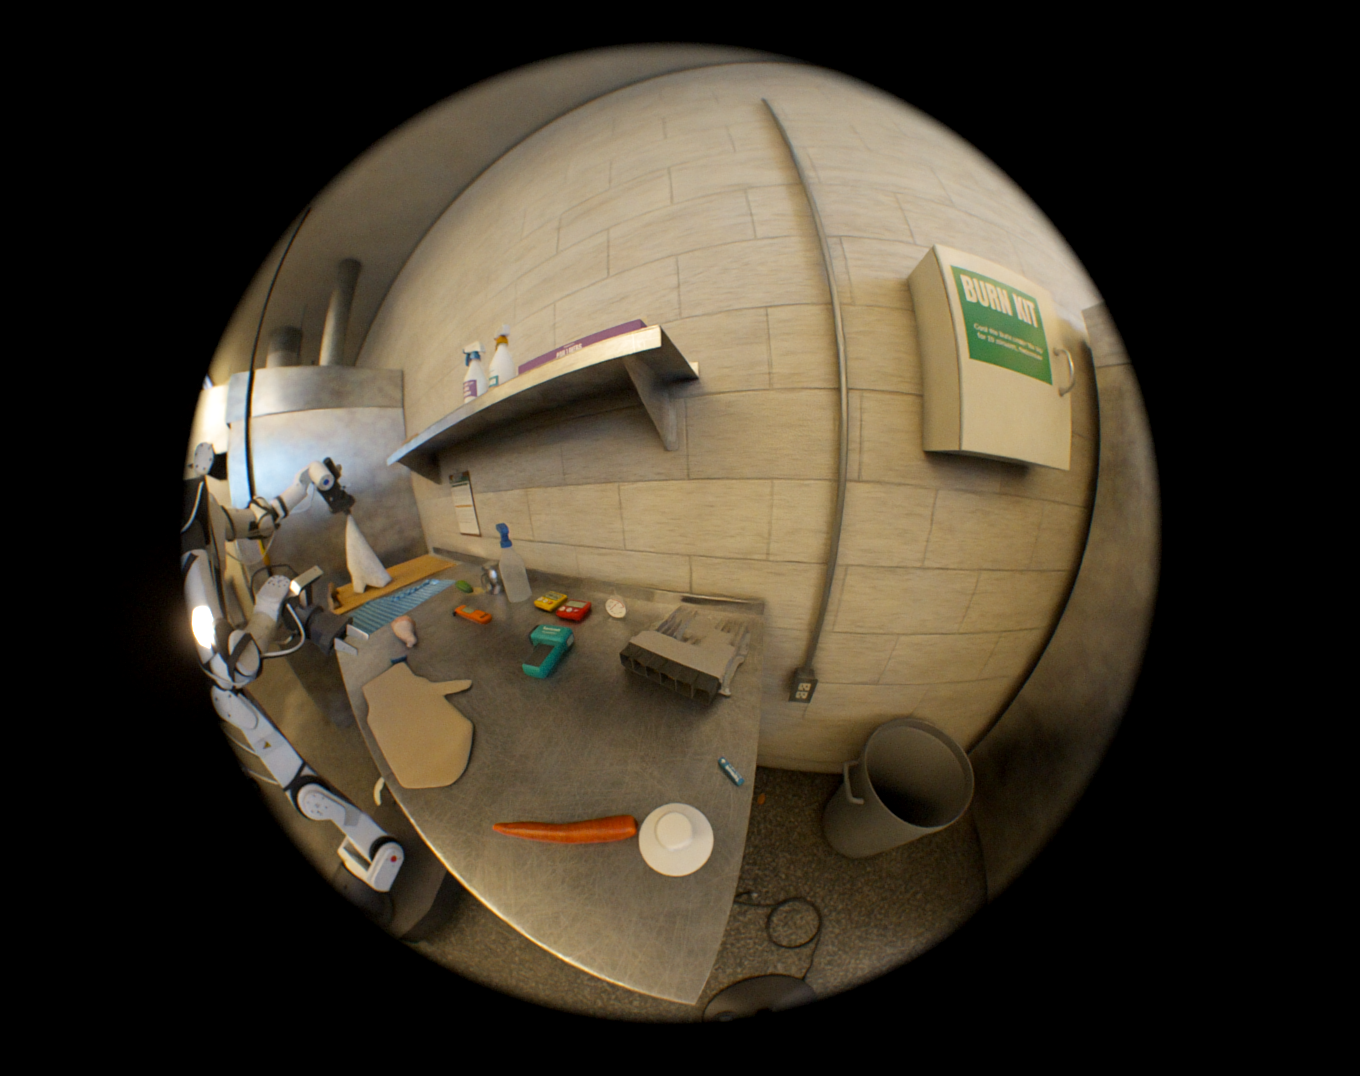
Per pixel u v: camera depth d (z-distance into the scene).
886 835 0.269
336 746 0.453
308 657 0.508
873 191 0.196
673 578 0.688
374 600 0.575
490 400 0.431
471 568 0.930
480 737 0.260
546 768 0.236
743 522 0.578
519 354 0.654
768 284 0.395
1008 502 0.318
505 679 0.383
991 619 0.385
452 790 0.171
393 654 0.382
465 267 0.623
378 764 0.153
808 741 0.702
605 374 0.456
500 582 0.717
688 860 0.128
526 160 0.357
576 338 0.578
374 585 0.659
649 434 0.594
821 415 0.452
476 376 0.561
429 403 0.917
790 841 0.490
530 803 0.186
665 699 0.360
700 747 0.275
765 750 0.784
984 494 0.345
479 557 0.954
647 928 0.070
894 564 0.473
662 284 0.465
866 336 0.364
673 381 0.534
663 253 0.434
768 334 0.435
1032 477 0.269
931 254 0.178
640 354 0.378
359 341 1.248
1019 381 0.176
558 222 0.464
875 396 0.398
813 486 0.500
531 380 0.382
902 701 0.539
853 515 0.484
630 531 0.692
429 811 0.132
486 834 0.135
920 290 0.255
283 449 0.404
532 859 0.123
